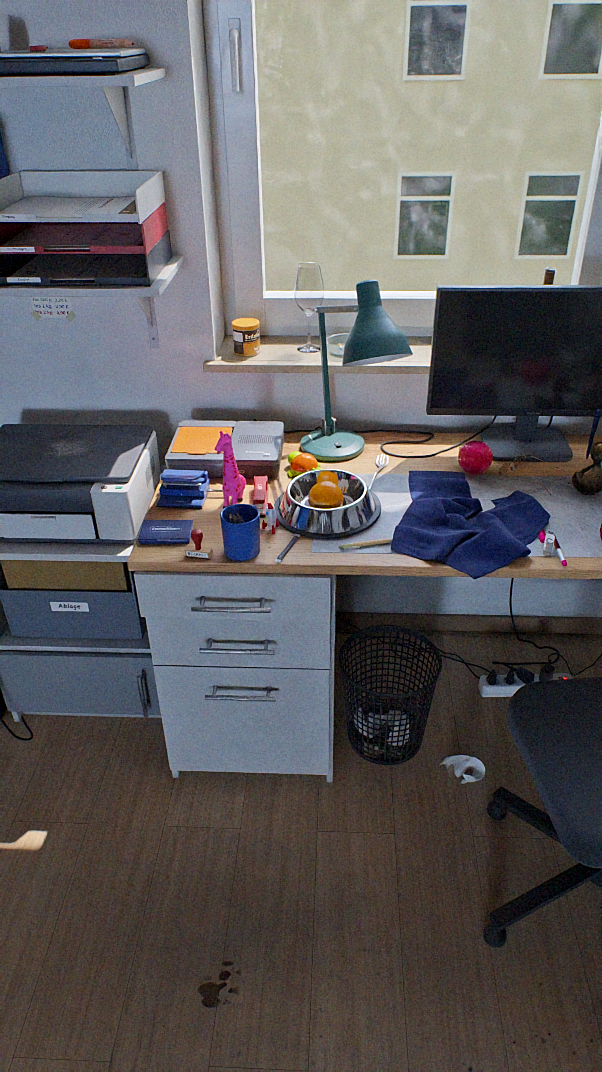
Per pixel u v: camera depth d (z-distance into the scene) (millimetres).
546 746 1539
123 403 2160
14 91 1742
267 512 1680
